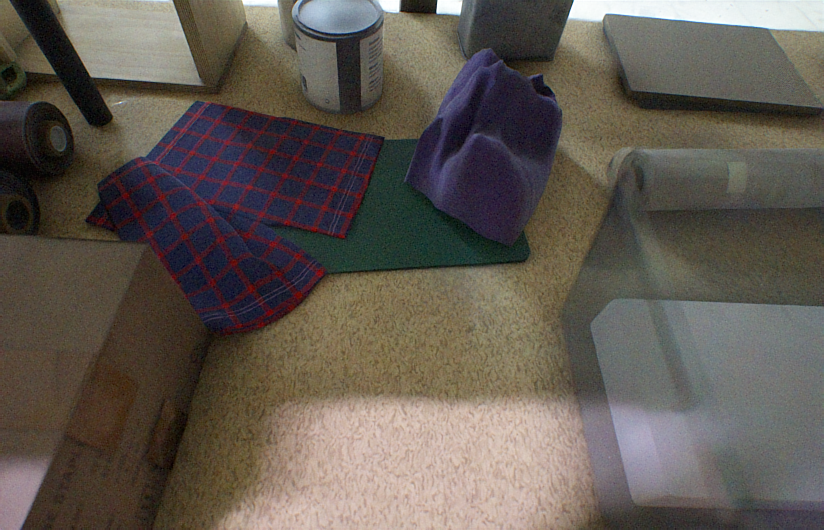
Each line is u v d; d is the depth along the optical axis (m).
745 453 0.385
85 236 0.542
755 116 0.748
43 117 0.559
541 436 0.445
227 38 0.717
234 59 0.752
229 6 0.716
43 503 0.255
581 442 0.444
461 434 0.441
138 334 0.340
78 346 0.295
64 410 0.272
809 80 0.815
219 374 0.460
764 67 0.787
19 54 0.704
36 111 0.542
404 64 0.772
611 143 0.690
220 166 0.612
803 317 0.463
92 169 0.601
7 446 0.260
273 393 0.453
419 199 0.600
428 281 0.535
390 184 0.612
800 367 0.432
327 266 0.534
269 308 0.496
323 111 0.693
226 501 0.398
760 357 0.436
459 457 0.430
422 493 0.411
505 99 0.557
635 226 0.601
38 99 0.671
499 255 0.557
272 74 0.736
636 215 0.612
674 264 0.570
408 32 0.827
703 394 0.412
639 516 0.411
